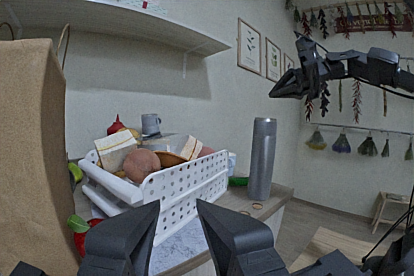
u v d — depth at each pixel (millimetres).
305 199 1987
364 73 232
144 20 460
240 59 1055
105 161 276
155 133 480
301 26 1845
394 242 171
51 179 142
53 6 247
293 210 1869
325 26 1518
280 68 1493
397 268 110
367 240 1015
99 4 321
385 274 128
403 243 139
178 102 799
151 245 91
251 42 1141
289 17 1687
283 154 1755
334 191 1693
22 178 103
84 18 368
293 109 1841
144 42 633
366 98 1373
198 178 368
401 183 1041
